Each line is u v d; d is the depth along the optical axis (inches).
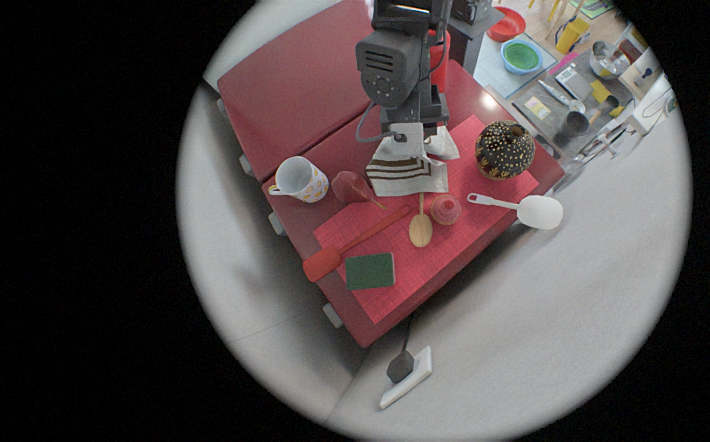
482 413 5.95
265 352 12.98
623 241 8.53
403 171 20.81
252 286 16.40
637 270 6.48
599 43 48.88
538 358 6.60
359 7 26.87
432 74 17.96
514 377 6.57
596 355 5.01
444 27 8.74
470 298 17.59
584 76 50.53
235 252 17.05
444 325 16.20
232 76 23.71
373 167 20.11
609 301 6.40
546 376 5.67
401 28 9.01
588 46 77.70
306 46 24.89
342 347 21.71
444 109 13.65
